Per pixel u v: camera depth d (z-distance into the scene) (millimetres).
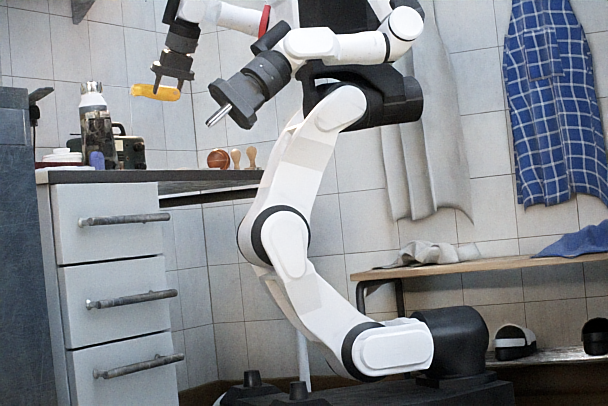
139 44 4171
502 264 3548
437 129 4014
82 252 2598
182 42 3471
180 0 3499
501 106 3967
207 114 4421
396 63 4046
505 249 3969
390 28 2760
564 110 3818
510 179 3958
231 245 4388
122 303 2619
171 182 3041
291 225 2905
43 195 2552
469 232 4019
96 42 3944
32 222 2346
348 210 4198
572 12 3800
